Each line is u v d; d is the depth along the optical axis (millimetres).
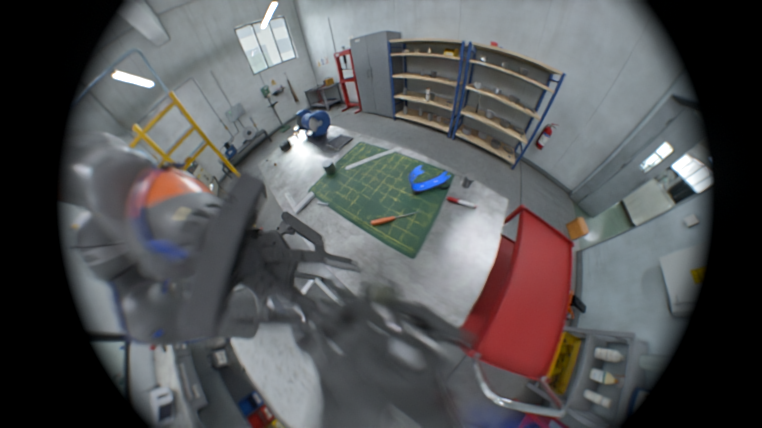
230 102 1759
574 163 965
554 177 1397
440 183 561
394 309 96
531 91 960
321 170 739
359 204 587
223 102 1596
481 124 1958
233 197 62
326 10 1259
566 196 1252
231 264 50
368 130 2473
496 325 284
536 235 437
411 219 530
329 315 82
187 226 51
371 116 2853
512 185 1519
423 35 1270
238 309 246
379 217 546
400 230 510
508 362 176
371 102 2637
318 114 799
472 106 1830
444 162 1834
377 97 2446
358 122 2733
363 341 60
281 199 654
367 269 442
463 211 527
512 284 356
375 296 102
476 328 475
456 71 1522
